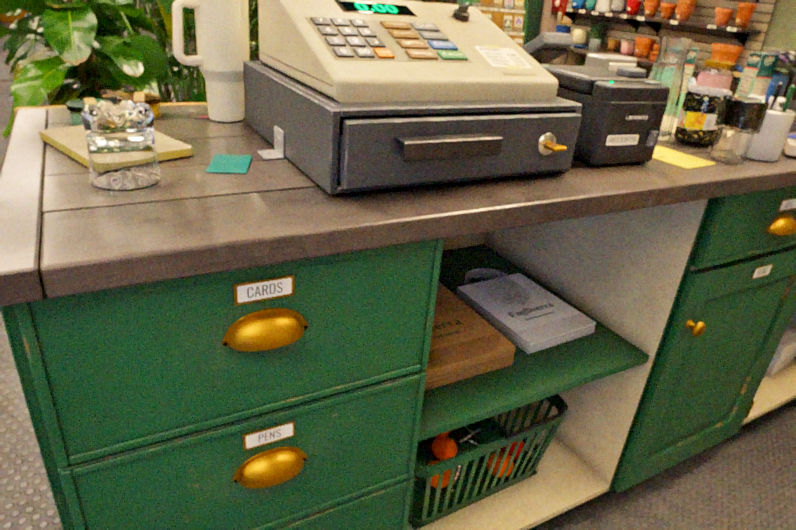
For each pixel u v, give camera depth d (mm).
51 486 638
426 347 806
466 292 1339
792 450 1699
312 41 744
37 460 1432
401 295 745
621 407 1299
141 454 651
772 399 1730
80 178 699
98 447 624
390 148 702
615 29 6076
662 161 1029
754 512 1471
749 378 1468
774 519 1455
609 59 1192
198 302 608
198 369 644
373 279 711
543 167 843
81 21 1913
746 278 1207
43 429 604
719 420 1500
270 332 642
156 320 593
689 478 1565
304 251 616
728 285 1180
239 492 757
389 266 714
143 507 690
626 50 5783
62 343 555
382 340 763
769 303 1323
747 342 1357
